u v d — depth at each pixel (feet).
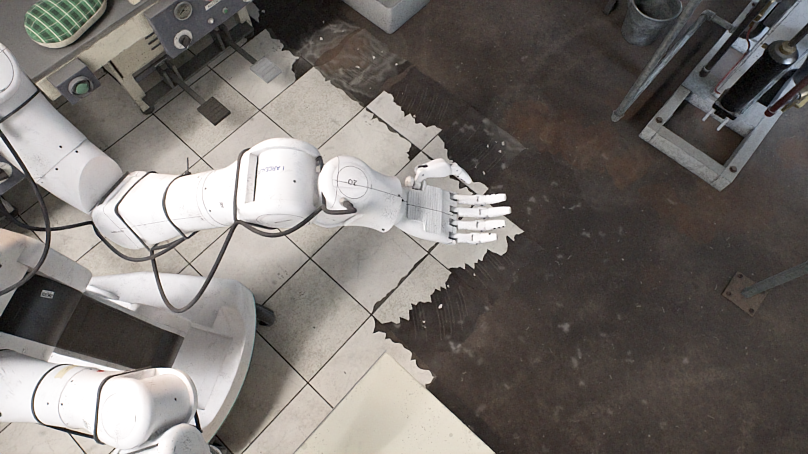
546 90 7.877
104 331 3.703
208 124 7.545
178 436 2.144
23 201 7.023
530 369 6.267
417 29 8.302
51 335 3.193
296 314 6.481
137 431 2.069
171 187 2.386
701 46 8.260
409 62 8.066
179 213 2.348
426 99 7.800
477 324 6.492
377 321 6.487
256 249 6.807
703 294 6.667
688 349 6.390
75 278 3.273
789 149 7.537
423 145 7.464
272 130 7.521
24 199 7.034
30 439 5.878
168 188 2.393
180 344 4.555
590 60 8.115
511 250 6.879
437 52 8.129
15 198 7.038
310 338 6.368
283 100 7.728
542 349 6.363
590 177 7.305
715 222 7.064
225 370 5.189
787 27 6.214
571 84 7.928
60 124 2.435
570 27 8.370
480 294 6.643
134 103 7.665
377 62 8.056
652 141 7.455
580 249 6.882
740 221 7.077
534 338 6.413
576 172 7.333
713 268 6.807
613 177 7.311
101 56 5.024
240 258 6.755
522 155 7.451
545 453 5.908
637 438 5.985
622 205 7.143
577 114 7.717
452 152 7.449
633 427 6.030
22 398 2.305
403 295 6.598
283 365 6.237
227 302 5.273
